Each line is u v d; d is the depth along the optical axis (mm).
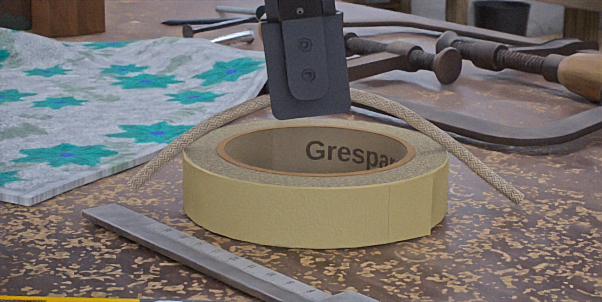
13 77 721
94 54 773
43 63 759
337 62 461
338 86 464
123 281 402
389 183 435
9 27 918
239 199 438
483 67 755
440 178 459
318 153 520
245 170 449
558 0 2257
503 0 5457
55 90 684
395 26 959
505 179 529
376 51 763
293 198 430
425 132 478
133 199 493
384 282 404
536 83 741
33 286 395
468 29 890
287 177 440
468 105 676
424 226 448
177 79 716
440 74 717
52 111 632
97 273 409
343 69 462
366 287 399
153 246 426
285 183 433
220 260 409
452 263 423
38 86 695
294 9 445
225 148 484
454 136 605
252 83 672
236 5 1068
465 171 541
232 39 848
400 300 388
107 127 598
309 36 452
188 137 474
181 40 781
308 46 454
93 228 456
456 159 561
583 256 430
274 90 463
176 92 681
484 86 729
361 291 396
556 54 716
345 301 369
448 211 482
